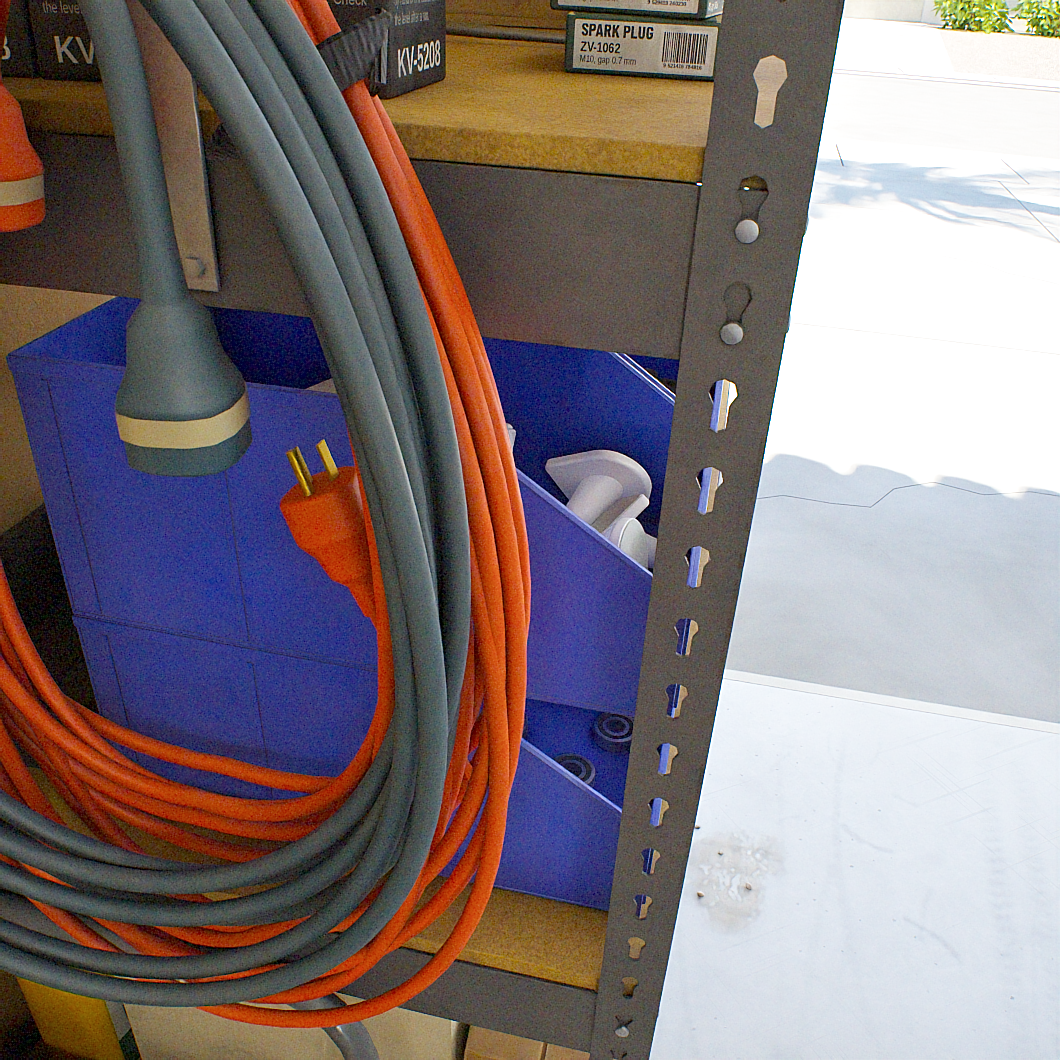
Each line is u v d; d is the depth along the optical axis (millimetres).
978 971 1722
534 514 479
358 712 577
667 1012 1638
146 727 629
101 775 523
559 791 574
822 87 312
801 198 331
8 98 318
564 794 574
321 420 479
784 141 323
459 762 437
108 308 576
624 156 341
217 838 664
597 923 618
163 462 263
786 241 340
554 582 498
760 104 440
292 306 398
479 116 373
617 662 515
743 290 354
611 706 531
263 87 250
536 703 785
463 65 532
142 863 446
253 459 500
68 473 533
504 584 378
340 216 270
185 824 673
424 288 333
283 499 390
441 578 352
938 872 1913
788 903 1839
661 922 538
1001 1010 1657
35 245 410
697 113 405
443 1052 757
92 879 435
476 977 608
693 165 338
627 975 569
